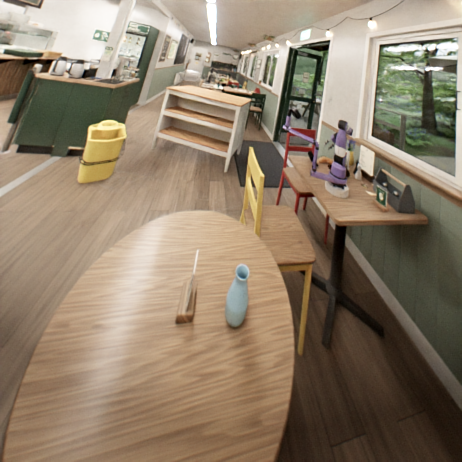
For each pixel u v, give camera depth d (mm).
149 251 647
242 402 393
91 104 2240
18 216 1381
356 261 1555
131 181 1952
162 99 5362
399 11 1722
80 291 513
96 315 475
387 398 888
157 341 452
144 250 647
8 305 943
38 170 1850
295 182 1745
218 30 6265
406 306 1182
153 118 3798
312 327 1088
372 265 1433
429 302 1087
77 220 1437
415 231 1227
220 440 349
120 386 384
